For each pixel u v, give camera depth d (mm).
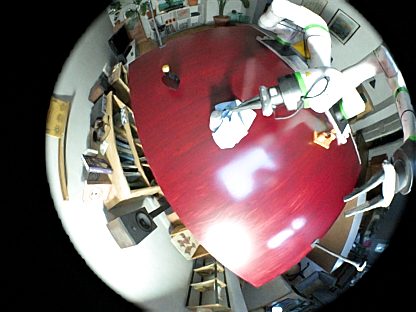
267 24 433
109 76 719
